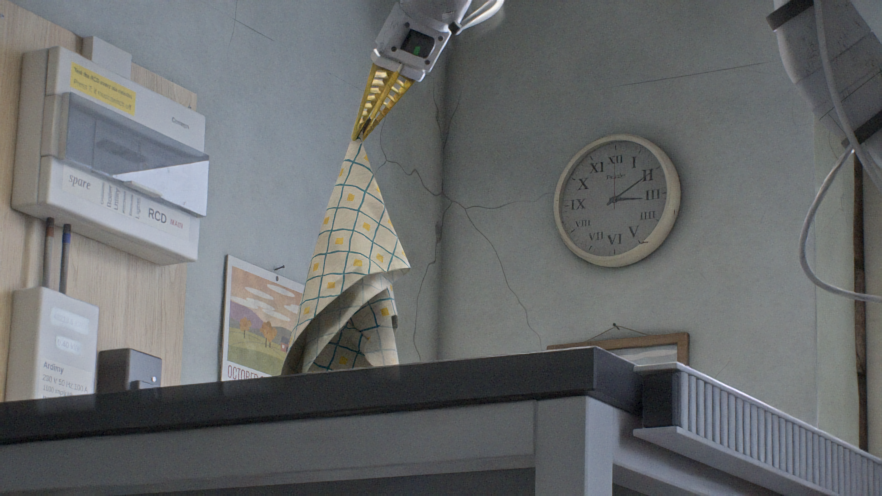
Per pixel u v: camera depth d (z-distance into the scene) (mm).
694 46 4432
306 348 2495
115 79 3581
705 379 1442
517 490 1751
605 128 4490
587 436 1381
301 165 4196
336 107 4323
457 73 4696
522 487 1736
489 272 4542
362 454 1457
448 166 4654
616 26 4527
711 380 1450
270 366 4027
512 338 4480
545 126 4559
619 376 1404
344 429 1468
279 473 1486
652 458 1458
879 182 2159
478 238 4574
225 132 3997
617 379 1401
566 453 1384
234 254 3979
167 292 3766
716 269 4296
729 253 4290
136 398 1545
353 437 1463
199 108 3935
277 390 1489
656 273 4357
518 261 4515
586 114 4518
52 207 3431
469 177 4623
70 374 3436
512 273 4515
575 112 4531
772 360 4197
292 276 4133
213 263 3920
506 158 4588
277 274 4090
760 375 4201
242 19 4075
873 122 2210
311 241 4199
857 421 4296
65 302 3444
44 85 3466
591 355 1380
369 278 2505
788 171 4269
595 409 1393
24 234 3466
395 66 2550
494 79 4644
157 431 1544
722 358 4246
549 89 4573
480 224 4580
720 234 4309
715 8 4427
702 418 1434
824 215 4266
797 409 4147
